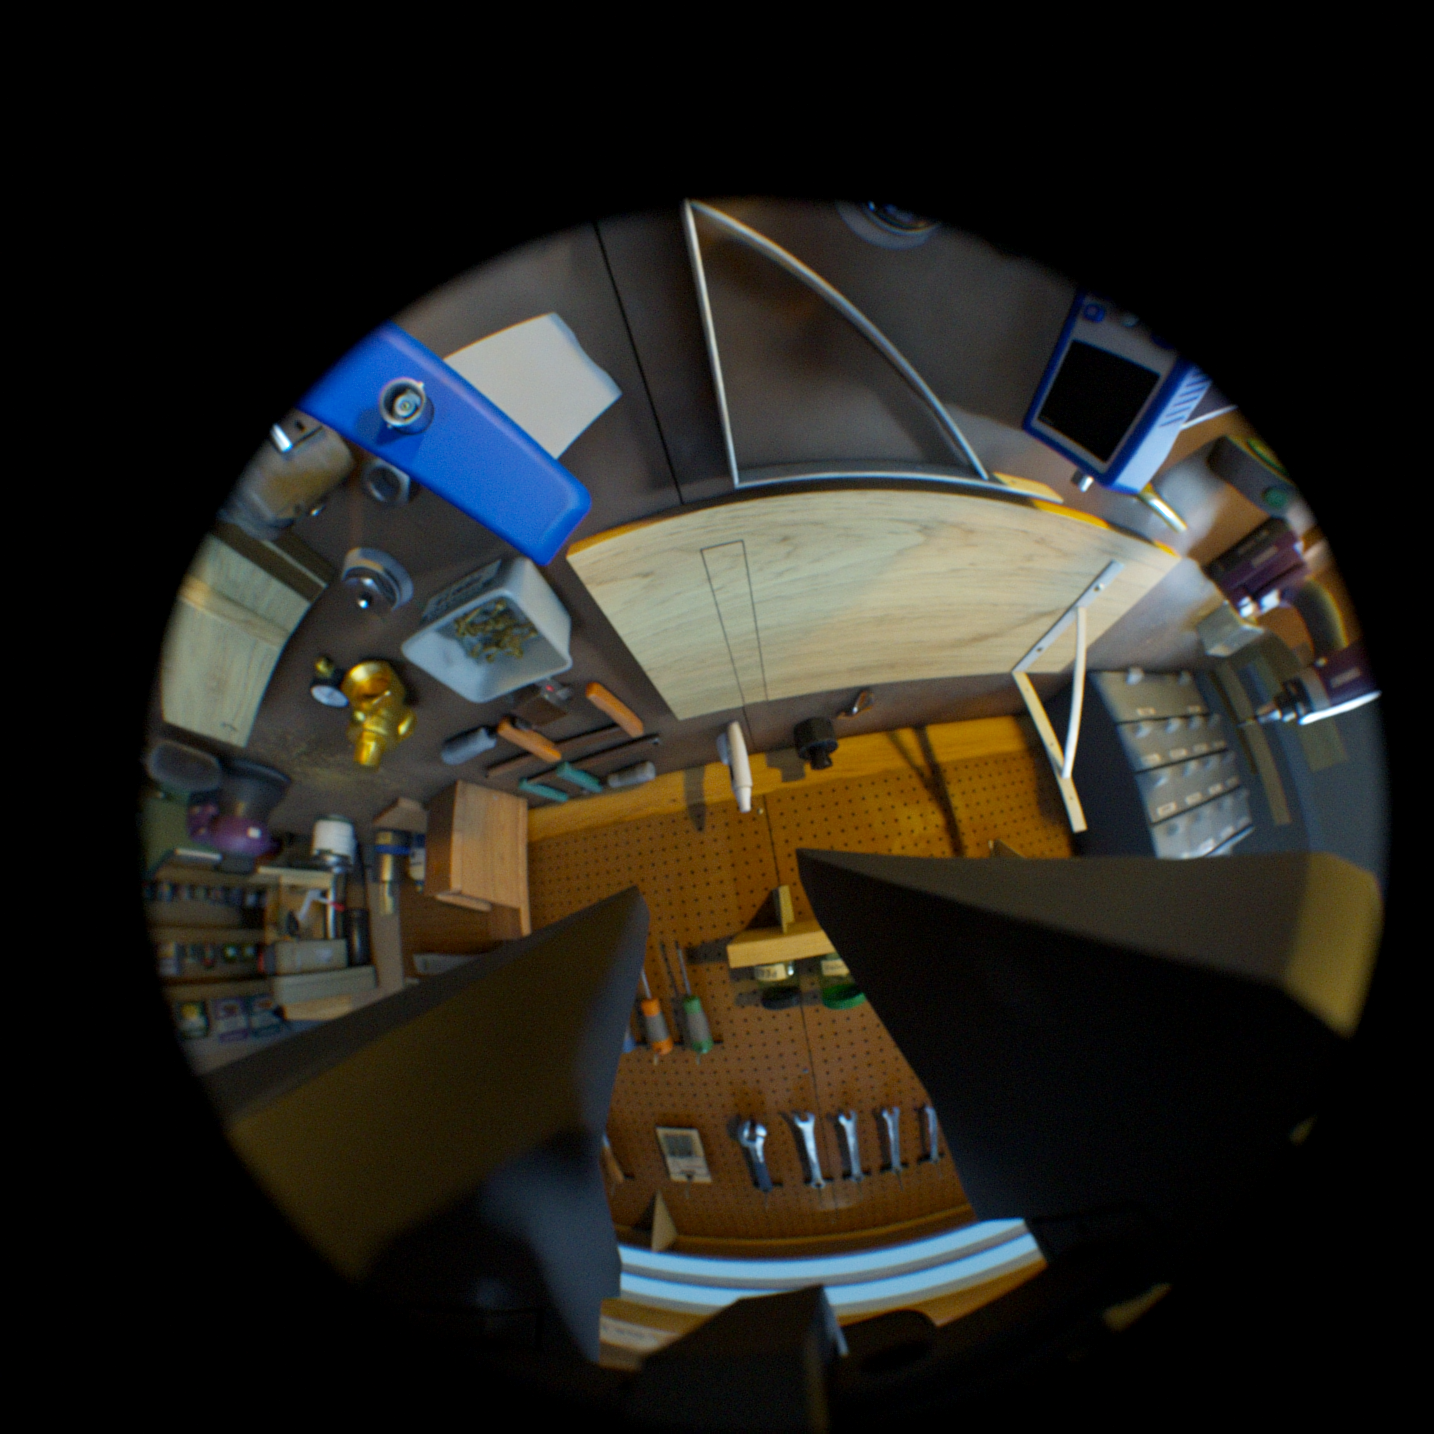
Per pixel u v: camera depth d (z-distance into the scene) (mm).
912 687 400
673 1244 318
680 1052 449
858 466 115
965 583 200
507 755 366
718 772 552
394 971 563
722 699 341
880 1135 382
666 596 191
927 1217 314
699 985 473
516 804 498
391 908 509
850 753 537
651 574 170
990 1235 205
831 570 190
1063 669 357
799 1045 437
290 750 153
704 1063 442
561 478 51
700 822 532
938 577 196
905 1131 378
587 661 253
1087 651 306
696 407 82
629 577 167
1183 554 111
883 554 176
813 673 319
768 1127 405
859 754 535
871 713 466
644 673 293
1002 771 499
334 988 395
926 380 66
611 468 104
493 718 284
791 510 140
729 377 69
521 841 496
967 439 95
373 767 155
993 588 202
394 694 158
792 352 59
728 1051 444
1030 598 208
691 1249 310
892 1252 233
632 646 232
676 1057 448
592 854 539
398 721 174
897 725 522
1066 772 293
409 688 190
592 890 524
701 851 521
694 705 342
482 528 106
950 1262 189
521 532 55
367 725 142
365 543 69
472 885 378
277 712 108
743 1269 240
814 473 115
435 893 355
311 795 241
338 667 125
